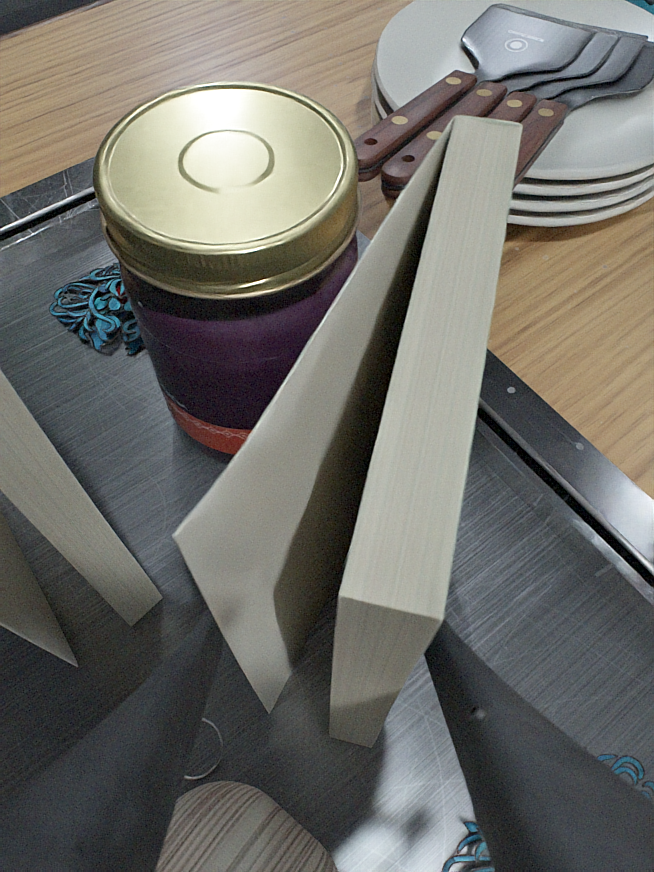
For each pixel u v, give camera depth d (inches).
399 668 4.78
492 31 13.97
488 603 10.22
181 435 11.60
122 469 11.26
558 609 10.19
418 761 9.13
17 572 9.41
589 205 12.16
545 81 13.21
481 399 11.21
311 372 4.80
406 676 4.94
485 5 14.49
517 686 9.63
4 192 13.74
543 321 12.25
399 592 3.65
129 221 7.11
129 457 11.38
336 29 16.80
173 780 3.84
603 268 12.92
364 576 3.70
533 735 3.60
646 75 13.11
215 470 11.28
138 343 12.48
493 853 3.41
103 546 7.90
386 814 8.81
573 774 3.23
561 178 11.58
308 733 9.29
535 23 13.99
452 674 4.55
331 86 15.64
